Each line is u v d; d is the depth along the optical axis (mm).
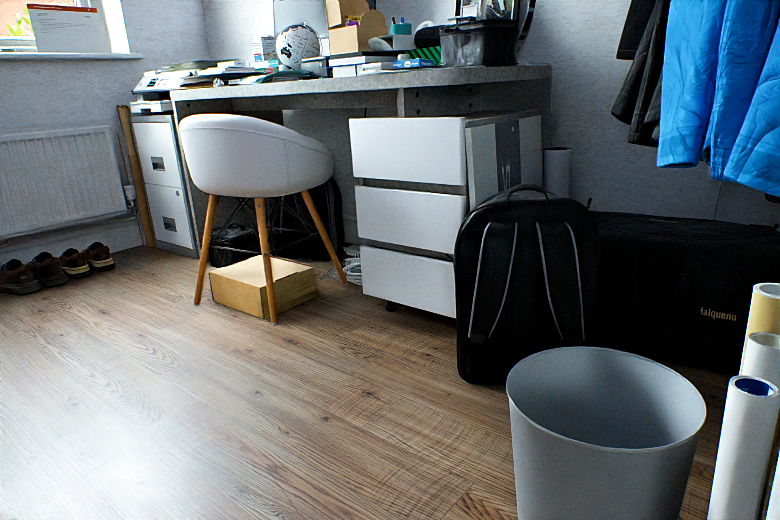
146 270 2395
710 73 722
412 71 1410
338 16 1795
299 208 2250
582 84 1716
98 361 1578
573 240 1130
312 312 1831
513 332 1269
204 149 1704
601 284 1418
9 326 1872
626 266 1380
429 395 1302
